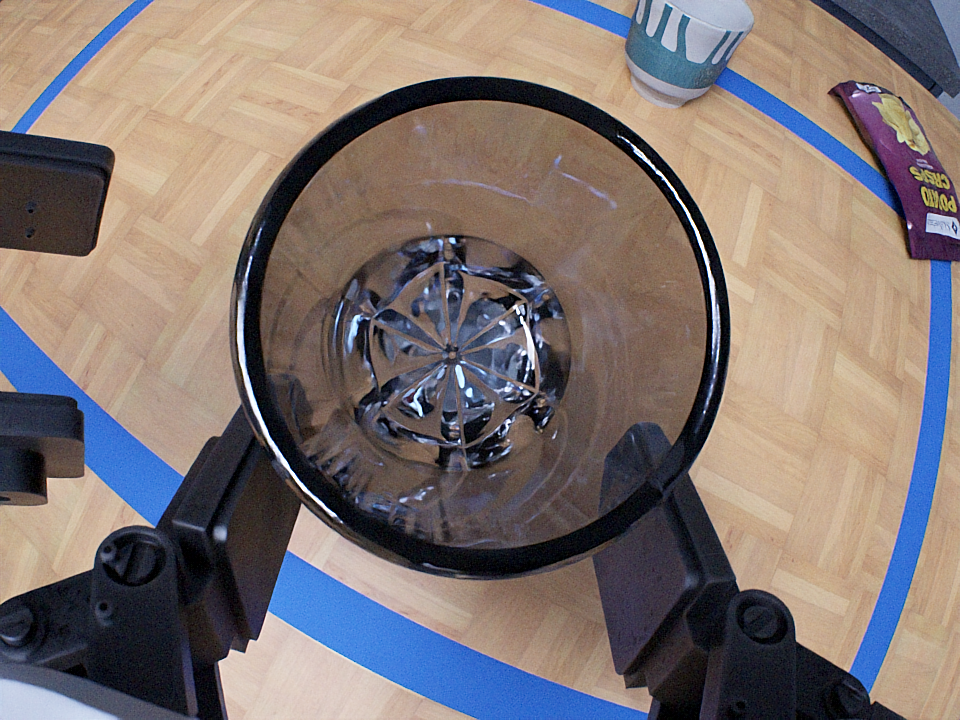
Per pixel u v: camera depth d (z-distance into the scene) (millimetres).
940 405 285
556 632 238
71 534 232
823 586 246
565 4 372
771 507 260
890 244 324
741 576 249
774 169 332
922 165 314
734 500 261
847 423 277
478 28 354
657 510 78
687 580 64
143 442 253
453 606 240
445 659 232
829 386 284
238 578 63
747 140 338
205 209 296
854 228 324
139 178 303
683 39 261
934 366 294
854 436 275
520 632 238
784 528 257
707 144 332
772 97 358
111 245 287
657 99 332
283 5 361
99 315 272
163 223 292
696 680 60
